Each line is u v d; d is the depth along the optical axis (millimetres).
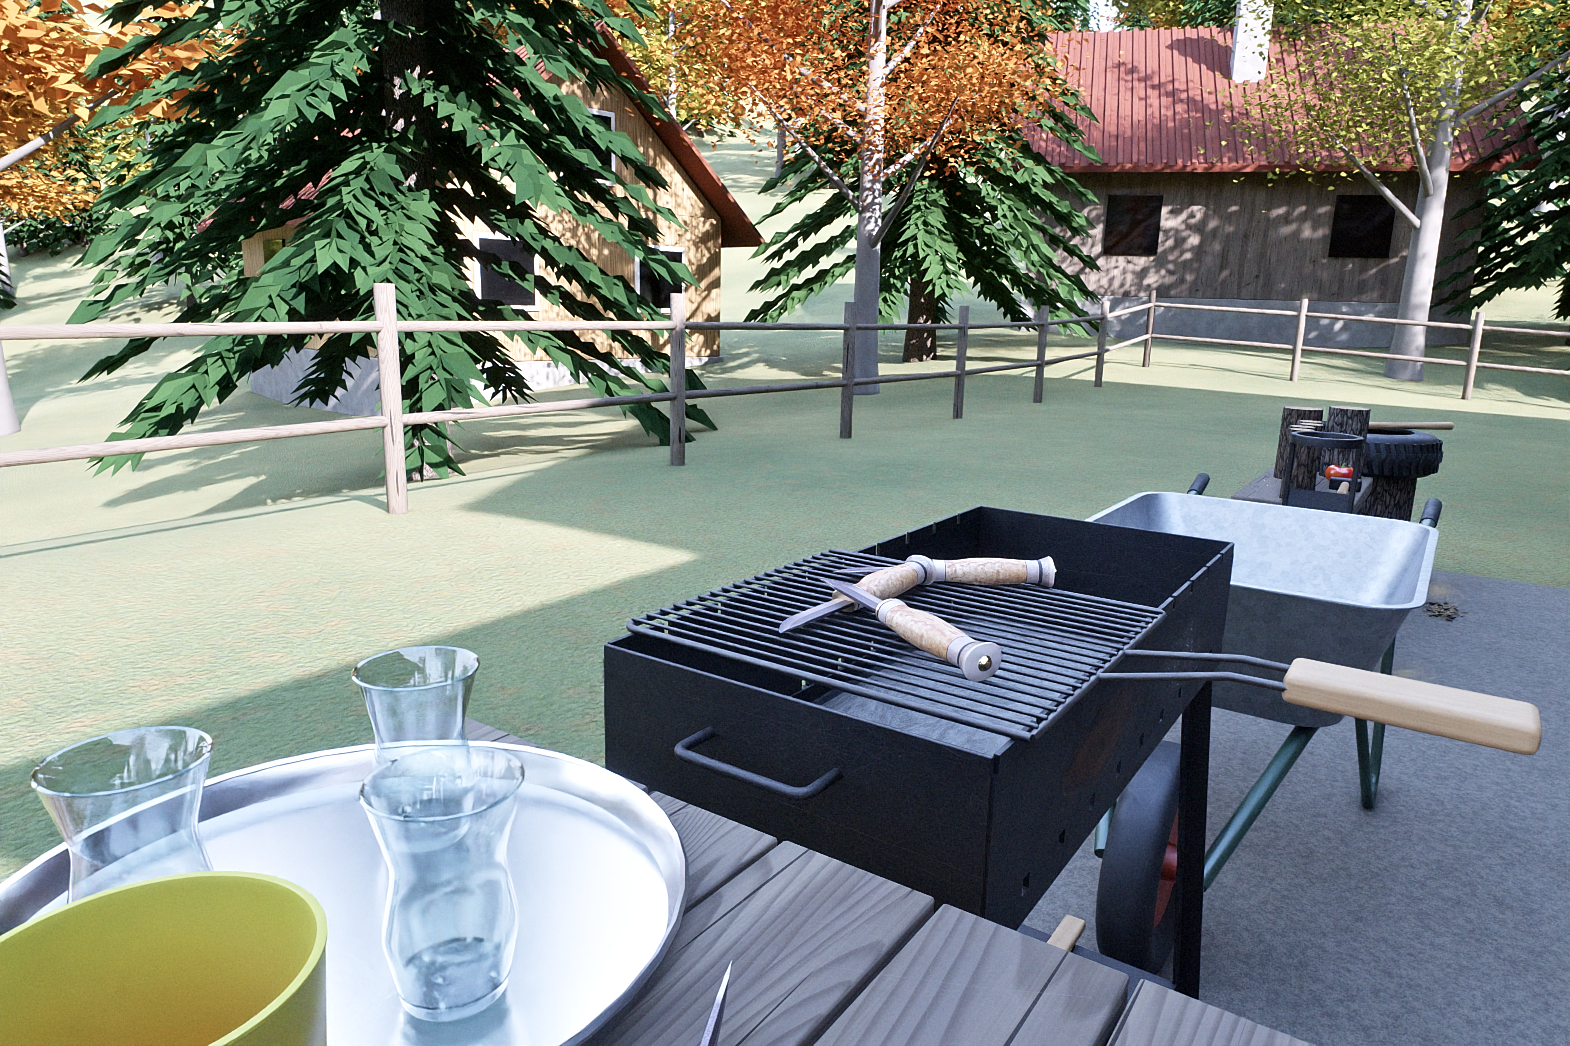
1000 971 427
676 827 536
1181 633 915
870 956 433
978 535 1253
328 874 478
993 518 1239
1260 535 2166
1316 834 1961
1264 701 1595
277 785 550
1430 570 1634
